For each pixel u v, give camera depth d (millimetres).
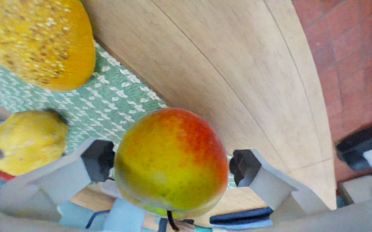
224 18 57
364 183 1530
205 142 58
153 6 57
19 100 124
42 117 94
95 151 55
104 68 82
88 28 57
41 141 86
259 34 59
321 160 117
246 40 62
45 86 62
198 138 57
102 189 247
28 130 79
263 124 96
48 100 114
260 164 60
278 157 121
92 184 291
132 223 293
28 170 80
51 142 94
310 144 103
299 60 62
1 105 141
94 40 71
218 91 84
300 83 70
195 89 86
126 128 119
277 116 89
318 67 785
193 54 71
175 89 88
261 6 51
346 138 1106
